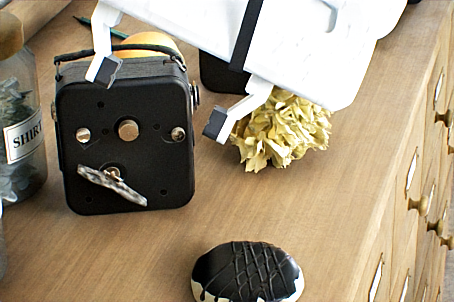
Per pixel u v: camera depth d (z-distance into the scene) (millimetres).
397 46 1166
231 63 657
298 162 963
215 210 900
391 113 1037
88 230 879
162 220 889
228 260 814
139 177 881
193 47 1175
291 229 874
